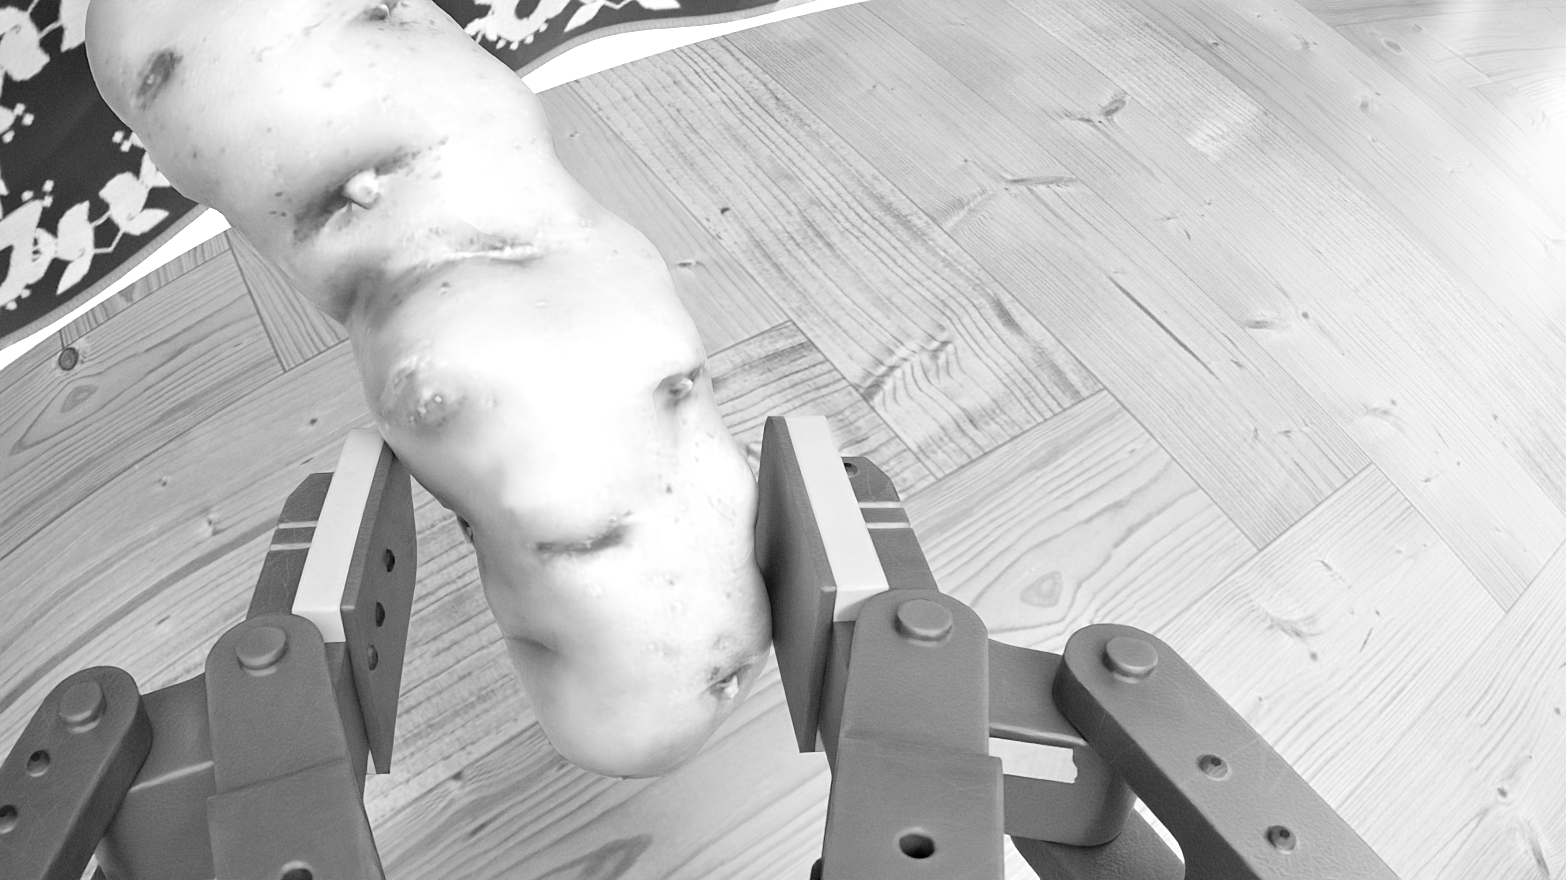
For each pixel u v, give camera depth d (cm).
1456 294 33.5
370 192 9.5
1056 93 32.3
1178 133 33.1
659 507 11.1
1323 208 33.4
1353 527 26.8
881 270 26.4
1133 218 30.1
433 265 10.0
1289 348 29.3
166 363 19.8
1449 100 41.7
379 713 9.9
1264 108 35.7
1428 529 27.6
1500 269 35.4
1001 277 27.4
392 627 10.8
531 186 10.4
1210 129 33.8
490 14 23.7
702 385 11.9
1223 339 28.6
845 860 7.2
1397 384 30.0
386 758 10.1
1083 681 9.9
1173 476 25.8
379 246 9.8
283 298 21.5
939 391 25.0
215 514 18.8
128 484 18.3
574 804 18.6
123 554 17.7
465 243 10.1
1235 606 24.5
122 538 17.8
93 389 18.9
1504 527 28.6
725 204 26.2
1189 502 25.6
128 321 19.9
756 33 30.2
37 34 12.8
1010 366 26.0
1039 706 10.3
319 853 6.2
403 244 9.8
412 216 9.7
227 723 7.4
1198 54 36.4
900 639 9.9
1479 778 24.4
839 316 25.3
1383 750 23.9
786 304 25.1
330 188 9.3
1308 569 25.7
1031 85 32.2
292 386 20.6
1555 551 28.9
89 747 6.7
